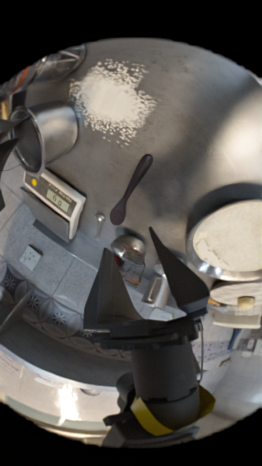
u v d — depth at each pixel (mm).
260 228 114
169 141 102
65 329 394
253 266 174
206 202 149
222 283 281
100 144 132
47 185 213
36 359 150
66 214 263
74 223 307
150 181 163
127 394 53
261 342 751
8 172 382
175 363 52
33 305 357
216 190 126
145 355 61
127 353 478
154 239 100
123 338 65
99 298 89
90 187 222
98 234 384
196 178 128
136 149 126
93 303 88
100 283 98
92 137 123
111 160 153
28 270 392
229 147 72
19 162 114
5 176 369
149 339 53
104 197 234
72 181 224
